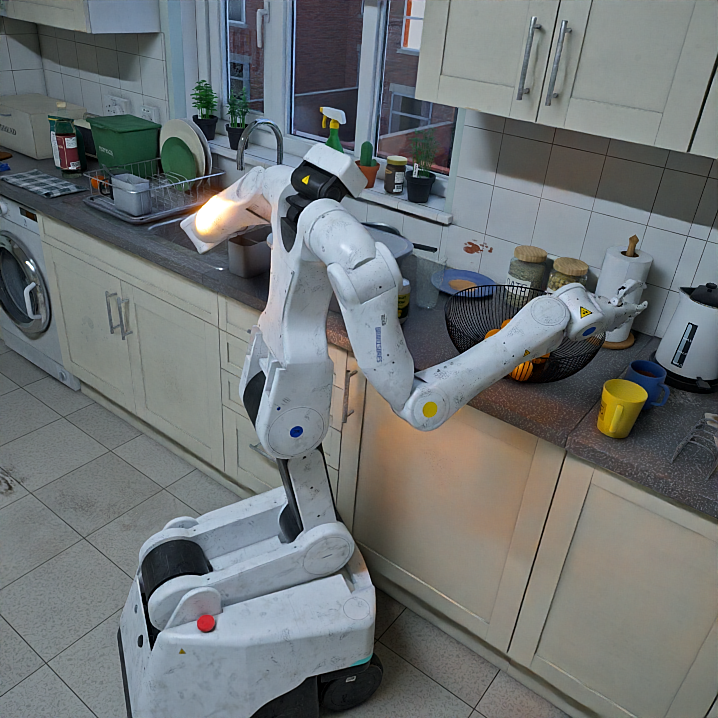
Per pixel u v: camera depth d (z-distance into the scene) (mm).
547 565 1586
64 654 1860
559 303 1261
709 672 1420
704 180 1608
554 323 1241
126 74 2779
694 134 1326
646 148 1661
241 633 1529
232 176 2614
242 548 1765
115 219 2284
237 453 2248
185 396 2324
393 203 2152
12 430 2688
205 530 1687
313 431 1441
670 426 1448
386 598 2109
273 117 2554
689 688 1466
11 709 1716
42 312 2757
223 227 1526
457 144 1981
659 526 1371
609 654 1578
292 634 1543
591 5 1340
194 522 1716
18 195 2465
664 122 1333
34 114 2759
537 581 1625
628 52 1332
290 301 1307
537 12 1403
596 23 1348
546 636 1682
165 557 1593
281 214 1334
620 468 1342
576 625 1608
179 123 2455
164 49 2589
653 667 1513
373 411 1770
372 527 1954
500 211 1967
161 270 2121
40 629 1922
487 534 1680
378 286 1100
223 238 1598
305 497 1579
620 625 1526
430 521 1792
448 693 1845
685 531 1339
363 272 1090
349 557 1701
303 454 1463
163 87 2669
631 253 1669
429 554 1844
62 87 3094
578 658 1643
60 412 2815
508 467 1560
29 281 2696
